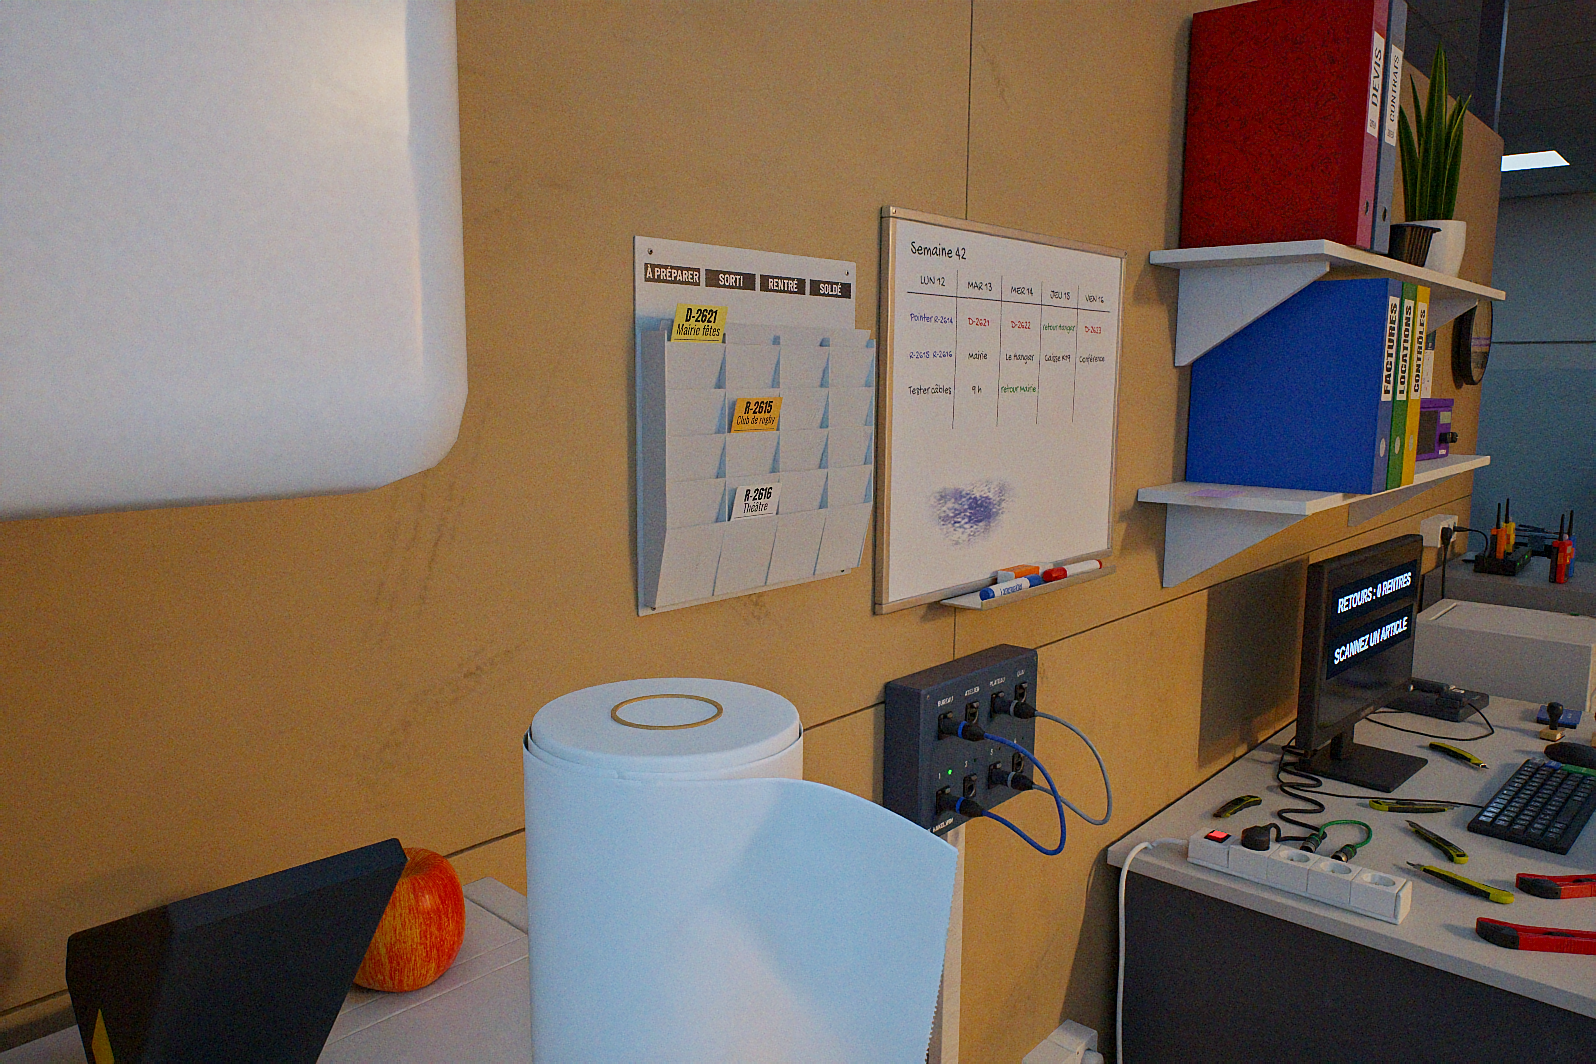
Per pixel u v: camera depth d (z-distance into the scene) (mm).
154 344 263
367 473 316
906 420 1249
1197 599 1959
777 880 406
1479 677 2692
